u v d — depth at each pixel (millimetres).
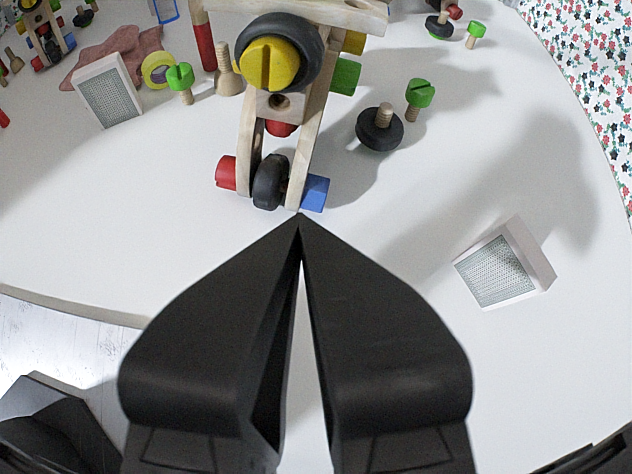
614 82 311
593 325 257
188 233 272
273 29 132
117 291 247
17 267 242
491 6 530
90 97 262
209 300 54
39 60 337
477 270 244
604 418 210
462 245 284
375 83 359
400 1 468
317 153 312
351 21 142
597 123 378
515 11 550
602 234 305
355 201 294
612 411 212
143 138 310
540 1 448
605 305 266
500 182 317
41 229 262
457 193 306
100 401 197
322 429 218
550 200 315
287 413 221
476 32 377
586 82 385
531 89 401
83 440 173
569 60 418
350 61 216
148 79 315
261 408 68
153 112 325
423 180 308
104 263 255
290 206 260
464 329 254
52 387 191
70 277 247
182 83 287
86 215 272
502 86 390
